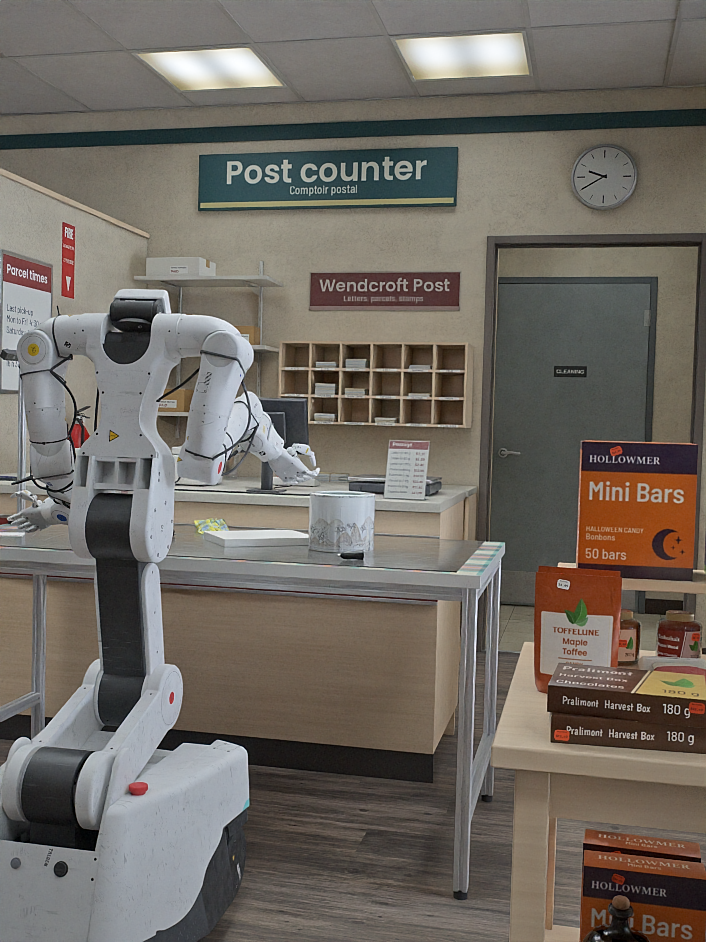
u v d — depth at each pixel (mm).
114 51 4856
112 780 2163
